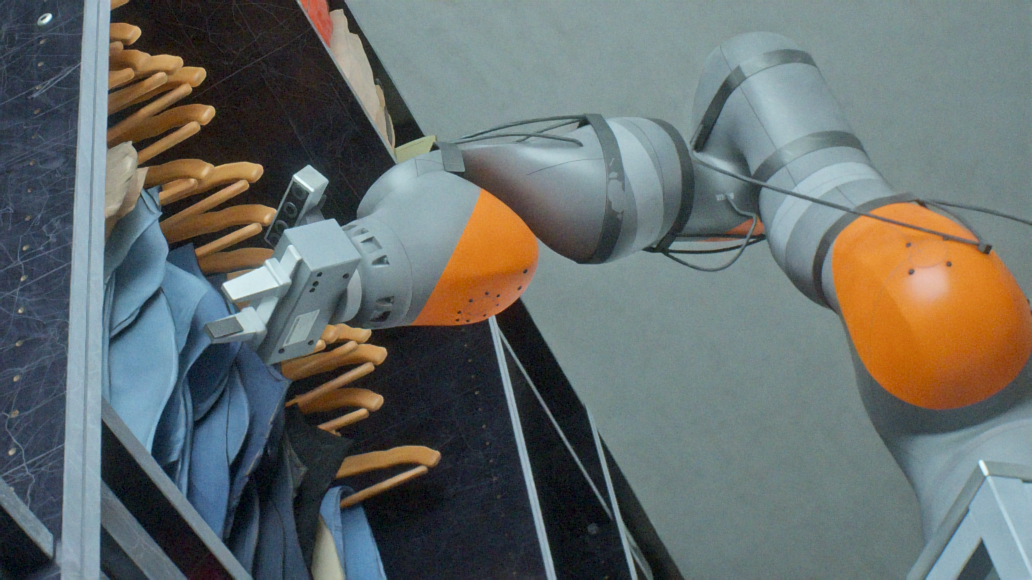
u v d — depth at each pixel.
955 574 1.184
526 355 2.952
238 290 1.636
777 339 3.337
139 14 2.282
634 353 3.324
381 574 2.220
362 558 2.232
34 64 1.413
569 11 2.939
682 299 3.267
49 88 1.372
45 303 1.158
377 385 2.528
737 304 3.284
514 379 2.638
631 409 3.397
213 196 2.045
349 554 2.247
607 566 2.746
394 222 1.738
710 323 3.302
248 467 1.901
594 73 3.003
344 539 2.274
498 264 1.755
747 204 1.934
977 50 3.038
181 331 1.894
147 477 1.152
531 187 1.845
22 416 1.079
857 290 1.602
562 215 1.836
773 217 1.806
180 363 1.912
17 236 1.235
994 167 3.172
